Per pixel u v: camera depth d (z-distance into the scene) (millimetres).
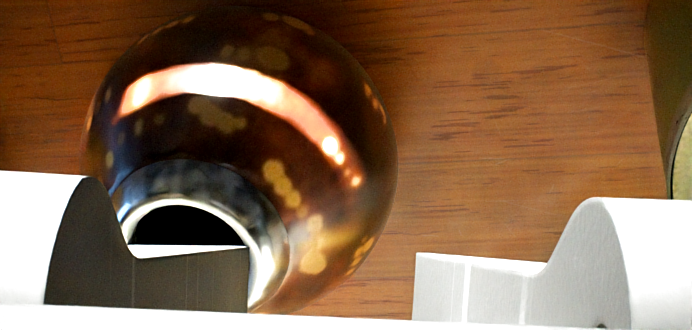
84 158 316
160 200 283
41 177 77
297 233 296
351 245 314
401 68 355
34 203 75
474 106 356
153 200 283
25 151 394
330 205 301
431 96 357
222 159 287
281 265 293
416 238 380
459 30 346
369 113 314
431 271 137
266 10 323
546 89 349
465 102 356
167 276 104
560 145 356
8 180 77
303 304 323
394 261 386
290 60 304
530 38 343
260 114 293
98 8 365
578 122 352
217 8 322
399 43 351
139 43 320
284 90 298
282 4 353
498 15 342
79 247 78
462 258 129
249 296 293
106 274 85
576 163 358
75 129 387
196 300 117
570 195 363
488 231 374
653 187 356
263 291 293
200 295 118
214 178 283
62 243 74
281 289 305
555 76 347
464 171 366
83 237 79
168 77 300
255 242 285
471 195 369
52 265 73
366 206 312
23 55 378
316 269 308
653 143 350
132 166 293
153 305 99
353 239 313
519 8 340
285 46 307
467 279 118
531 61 346
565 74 346
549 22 340
